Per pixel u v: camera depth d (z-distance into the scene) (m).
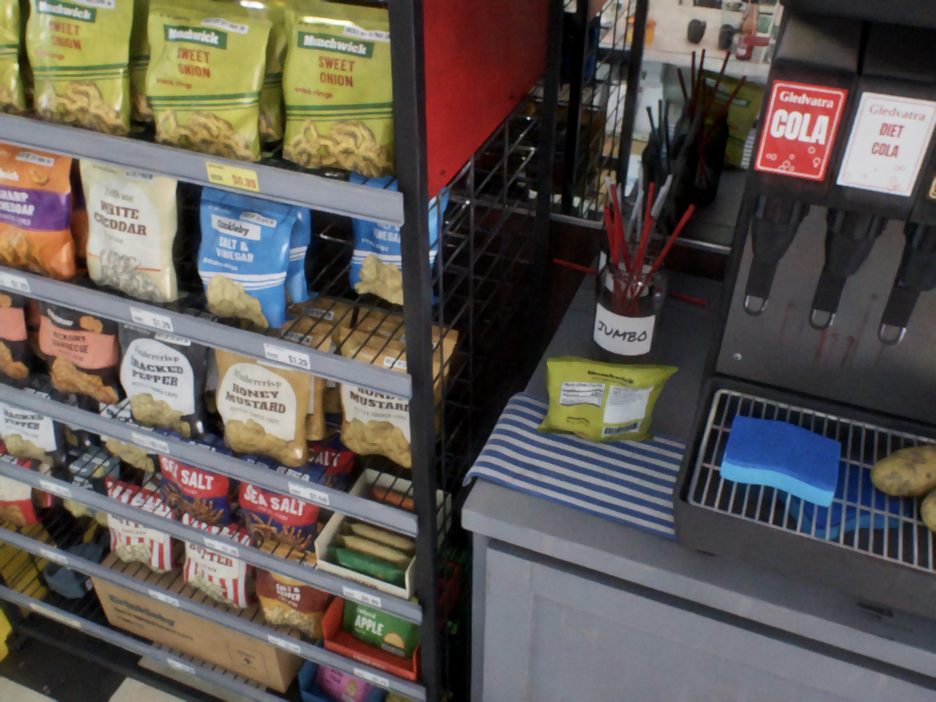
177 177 0.963
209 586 1.553
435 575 1.264
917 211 0.612
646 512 1.042
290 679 1.699
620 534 1.018
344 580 1.329
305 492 1.225
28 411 1.378
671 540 1.011
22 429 1.511
